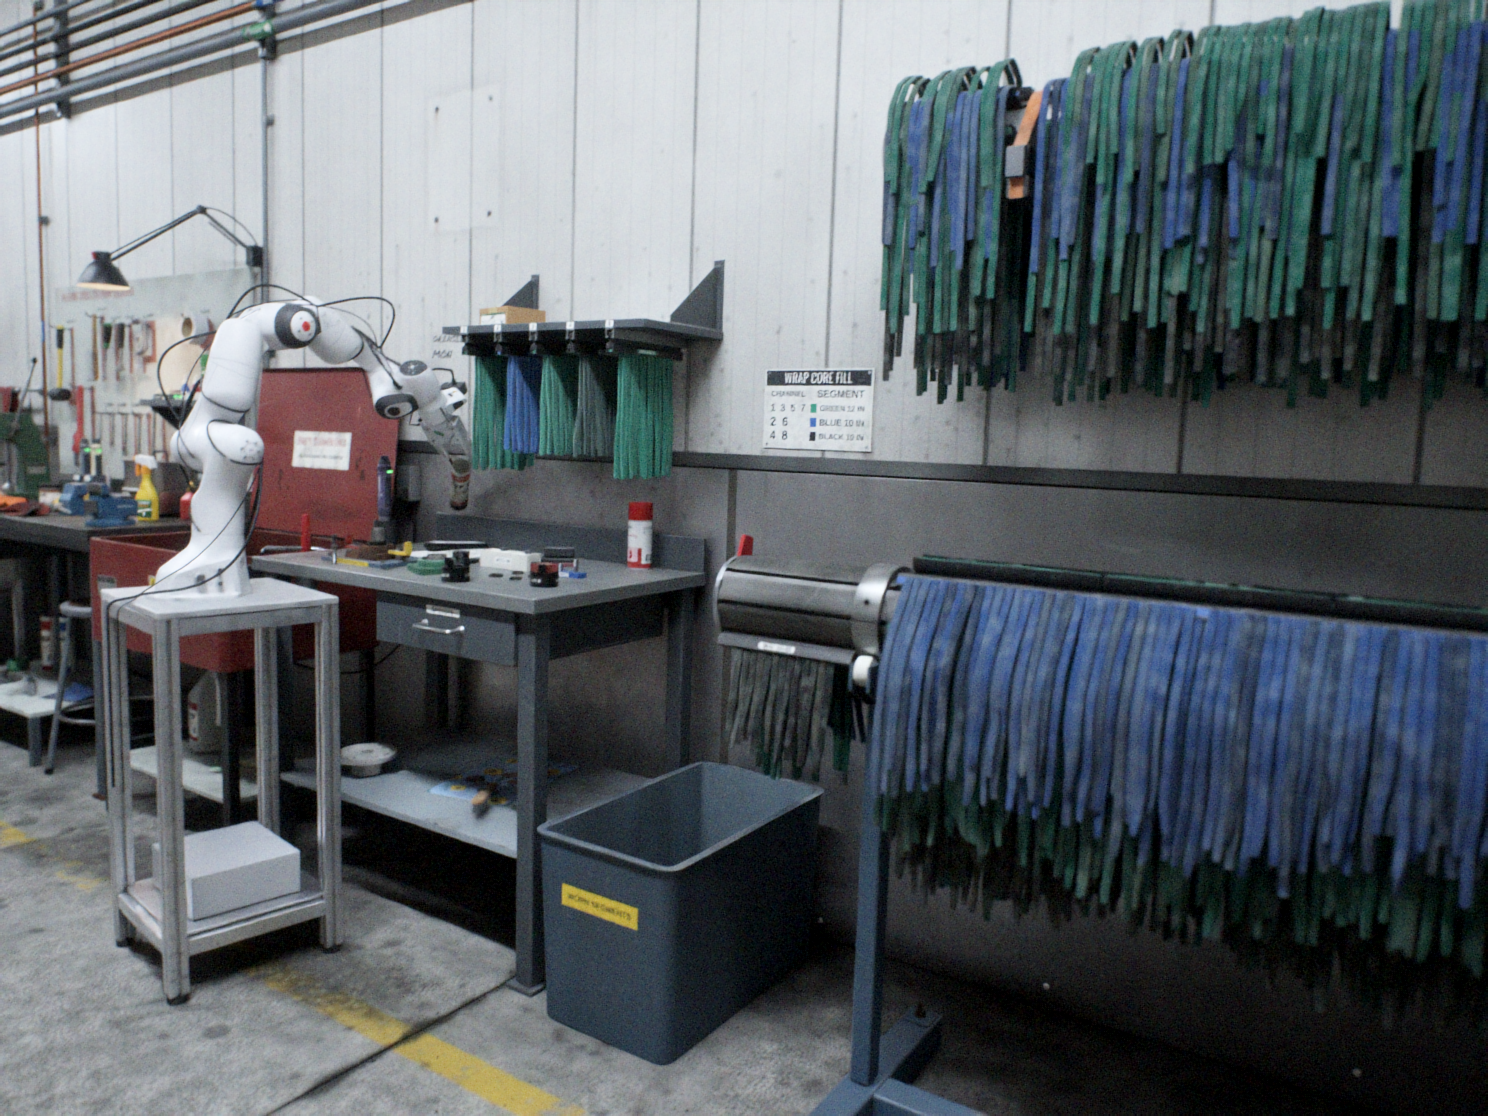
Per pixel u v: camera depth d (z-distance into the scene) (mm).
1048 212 1945
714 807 2739
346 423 3478
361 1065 2095
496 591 2350
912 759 1698
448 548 3082
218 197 3901
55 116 4517
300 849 3150
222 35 3672
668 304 2821
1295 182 1710
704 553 2778
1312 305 1825
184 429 2399
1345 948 1446
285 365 3750
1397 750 1337
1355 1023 2049
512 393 2769
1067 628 1651
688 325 2625
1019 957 2417
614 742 3036
